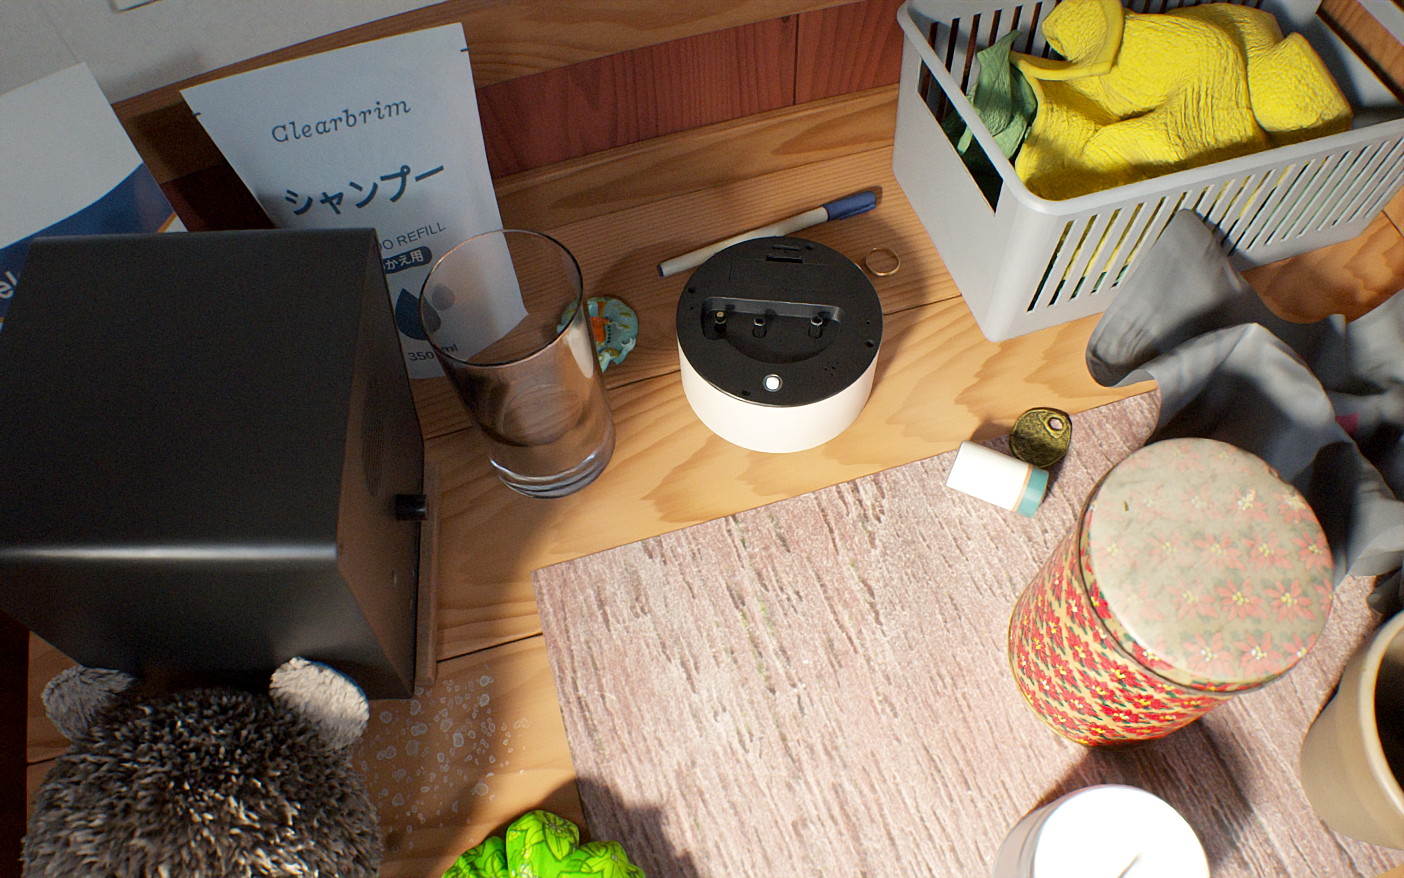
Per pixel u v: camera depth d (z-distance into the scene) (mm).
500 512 513
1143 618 330
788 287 512
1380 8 504
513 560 499
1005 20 533
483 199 471
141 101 448
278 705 380
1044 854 367
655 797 436
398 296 487
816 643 468
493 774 446
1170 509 349
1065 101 516
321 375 322
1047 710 429
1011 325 526
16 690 577
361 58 388
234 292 335
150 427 304
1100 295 526
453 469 527
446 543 506
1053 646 395
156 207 409
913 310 561
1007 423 521
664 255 591
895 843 419
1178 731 433
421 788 444
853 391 491
